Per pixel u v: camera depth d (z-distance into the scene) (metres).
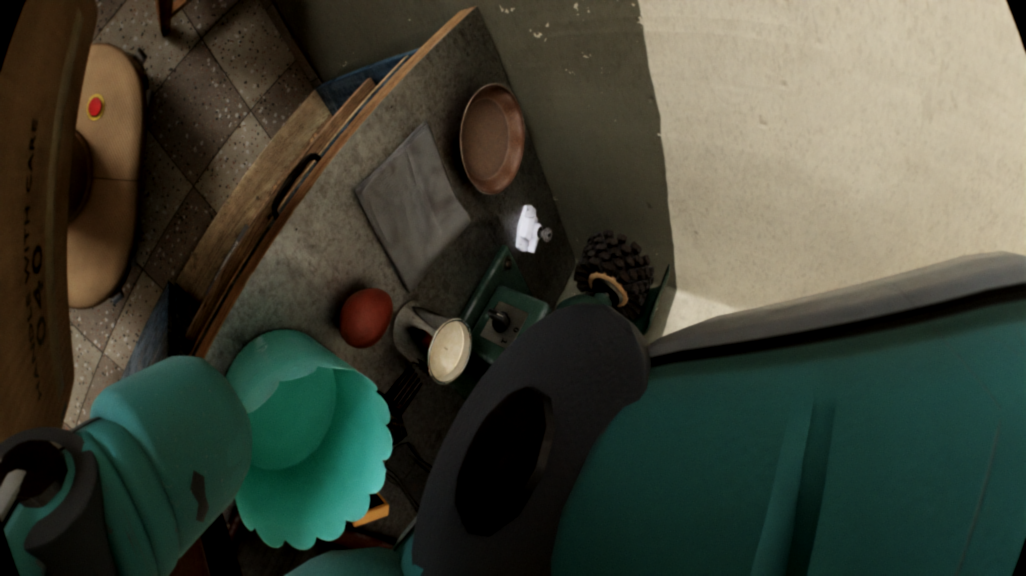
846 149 0.325
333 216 0.418
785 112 0.358
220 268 0.817
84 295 0.437
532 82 0.583
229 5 0.718
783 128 0.374
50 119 0.116
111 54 0.381
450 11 0.551
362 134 0.422
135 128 0.477
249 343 0.356
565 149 0.659
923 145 0.238
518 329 0.591
